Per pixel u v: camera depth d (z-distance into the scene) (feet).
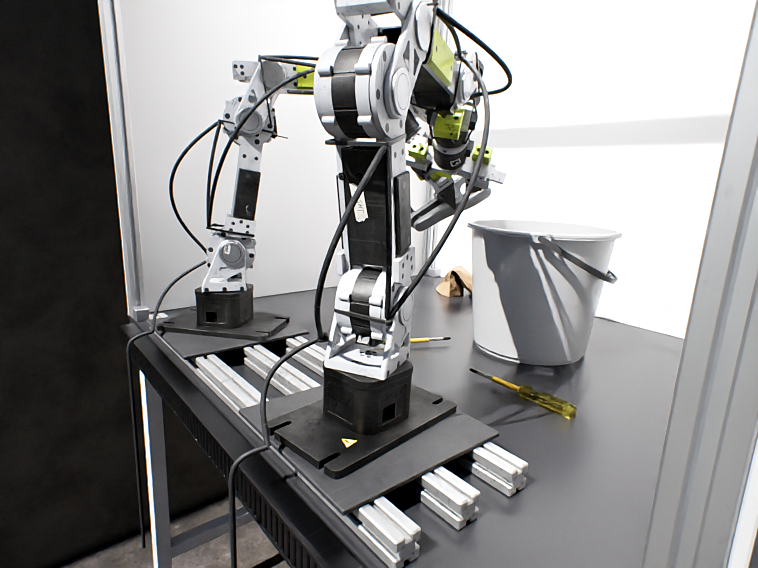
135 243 3.322
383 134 1.479
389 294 1.598
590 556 1.419
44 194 3.946
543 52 4.021
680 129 3.316
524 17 4.120
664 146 3.403
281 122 3.916
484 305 2.945
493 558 1.393
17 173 3.811
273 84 2.603
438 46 1.750
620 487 1.743
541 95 4.078
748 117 0.576
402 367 1.808
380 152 1.433
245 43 3.610
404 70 1.456
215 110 3.569
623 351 3.142
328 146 4.241
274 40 3.744
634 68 3.497
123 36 3.119
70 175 4.031
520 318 2.779
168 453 5.080
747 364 0.604
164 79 3.315
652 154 3.467
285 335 2.832
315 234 4.342
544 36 3.999
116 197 4.279
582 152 3.859
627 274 3.698
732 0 3.030
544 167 4.131
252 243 2.799
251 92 2.801
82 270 4.226
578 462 1.883
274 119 2.734
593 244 2.624
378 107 1.399
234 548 1.645
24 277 3.974
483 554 1.406
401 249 1.678
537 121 4.133
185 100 3.425
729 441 0.630
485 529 1.505
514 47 4.225
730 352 0.635
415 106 2.195
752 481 0.616
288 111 3.935
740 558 0.638
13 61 3.668
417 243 5.194
